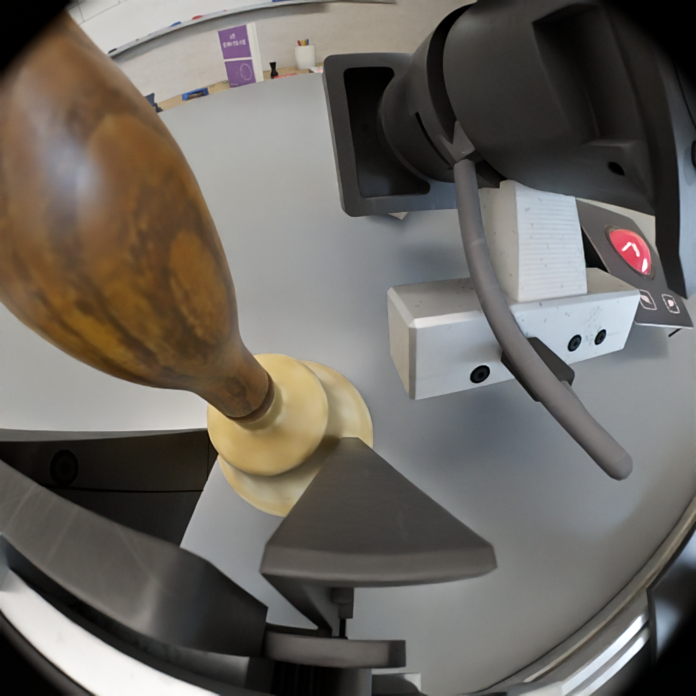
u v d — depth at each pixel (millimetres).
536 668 70
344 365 157
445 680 79
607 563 97
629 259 142
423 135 71
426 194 110
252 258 194
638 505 109
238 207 223
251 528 120
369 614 101
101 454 52
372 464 57
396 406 147
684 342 160
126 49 483
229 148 283
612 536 104
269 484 103
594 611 84
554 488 123
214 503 125
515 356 51
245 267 190
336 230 205
